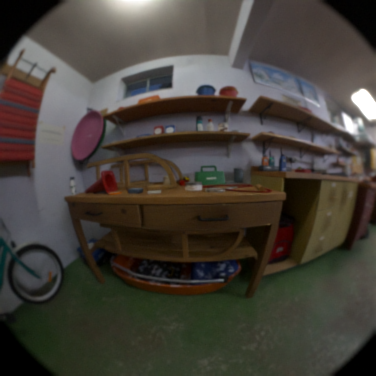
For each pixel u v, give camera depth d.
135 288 0.656
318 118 0.587
